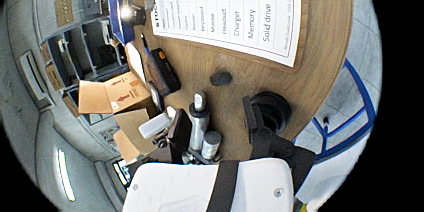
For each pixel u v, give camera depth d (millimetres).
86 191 958
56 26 1217
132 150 623
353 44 214
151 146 583
